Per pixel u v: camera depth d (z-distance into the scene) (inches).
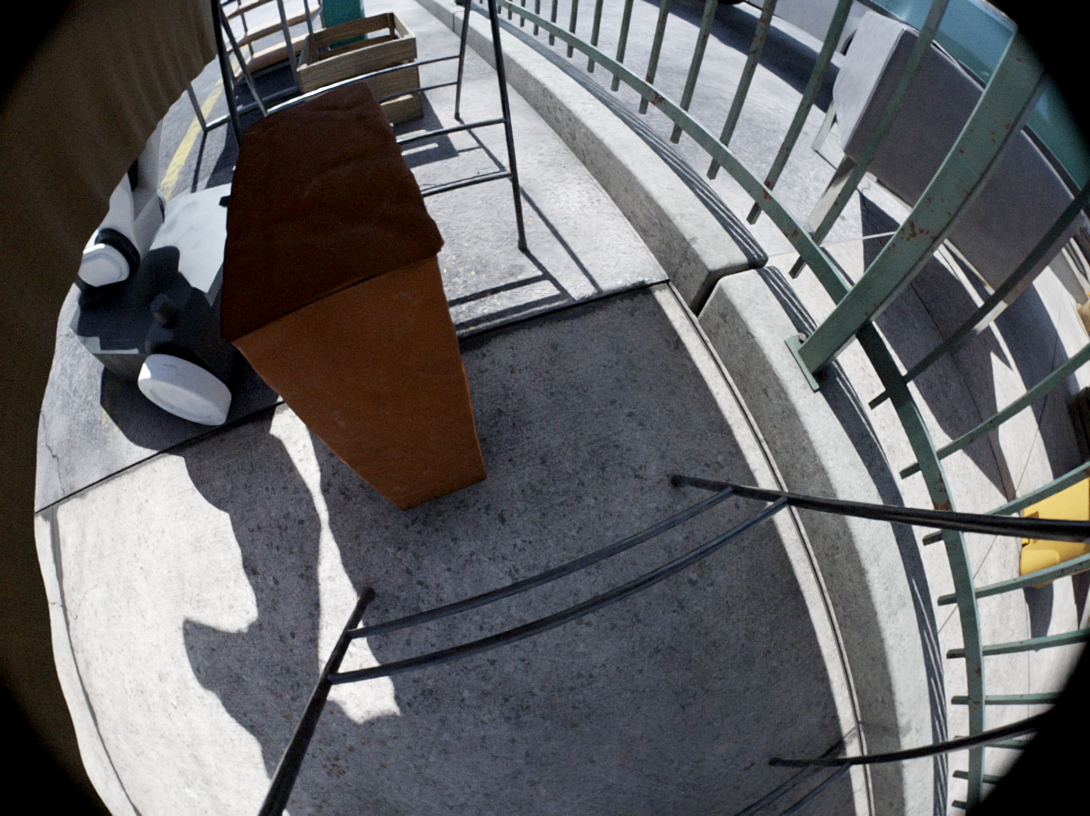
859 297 18.26
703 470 26.86
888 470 21.65
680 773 17.74
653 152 33.35
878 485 21.20
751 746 18.22
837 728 17.77
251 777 14.95
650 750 18.75
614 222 35.87
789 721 18.79
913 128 19.72
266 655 20.00
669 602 23.22
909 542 19.38
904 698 14.18
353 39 43.77
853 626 20.09
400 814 15.70
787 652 21.29
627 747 18.93
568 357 29.93
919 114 18.16
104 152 8.46
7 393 4.07
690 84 24.37
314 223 9.44
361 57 32.55
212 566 22.08
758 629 22.20
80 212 7.48
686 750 18.58
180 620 19.77
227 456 25.59
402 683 20.43
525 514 25.38
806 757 17.00
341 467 25.96
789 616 22.45
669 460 27.10
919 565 18.58
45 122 3.86
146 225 20.88
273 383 9.92
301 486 25.22
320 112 12.01
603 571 24.05
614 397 28.81
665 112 28.43
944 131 17.23
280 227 9.41
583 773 18.08
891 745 13.43
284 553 23.23
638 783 17.56
